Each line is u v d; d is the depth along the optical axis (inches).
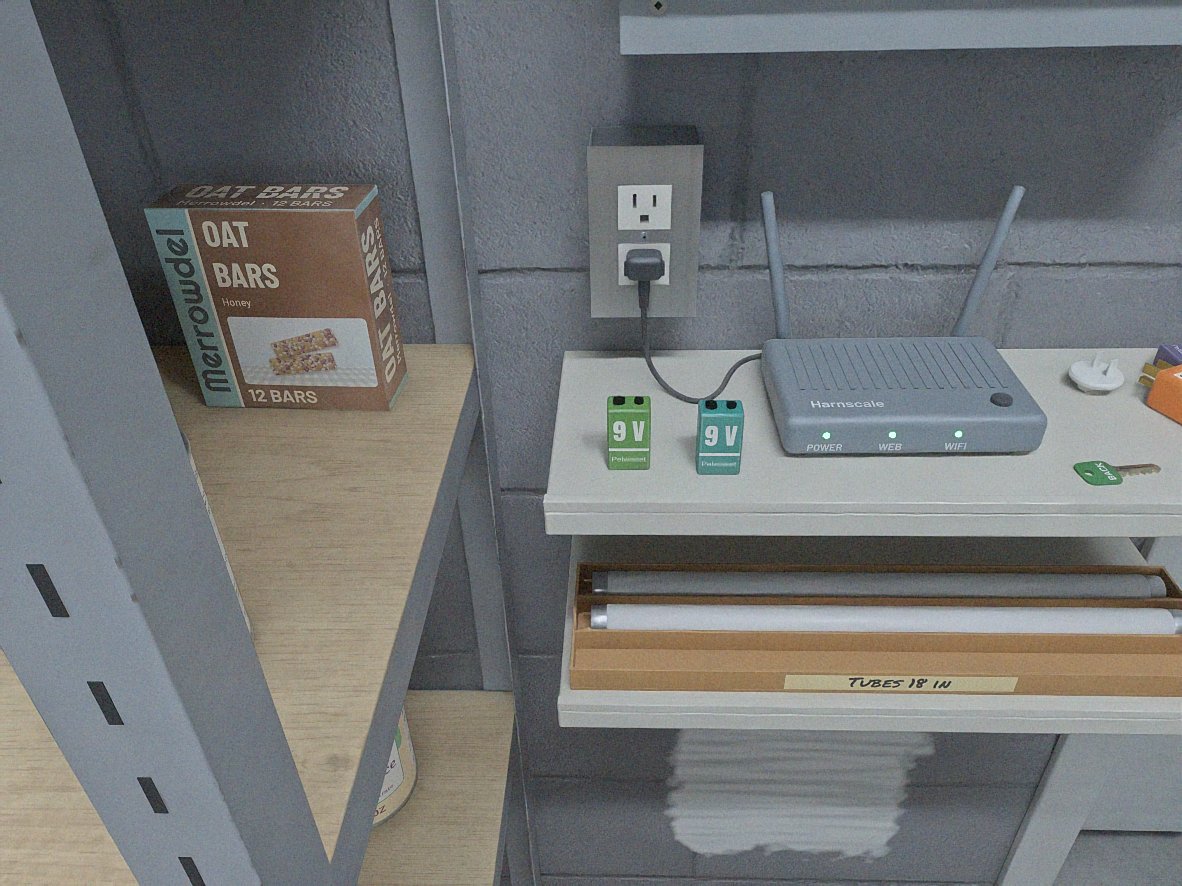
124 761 9.07
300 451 21.99
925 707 23.86
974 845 41.01
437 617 33.66
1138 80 22.00
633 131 22.62
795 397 21.90
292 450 22.04
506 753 33.02
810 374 22.75
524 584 32.53
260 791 10.35
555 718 36.83
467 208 23.69
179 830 9.76
